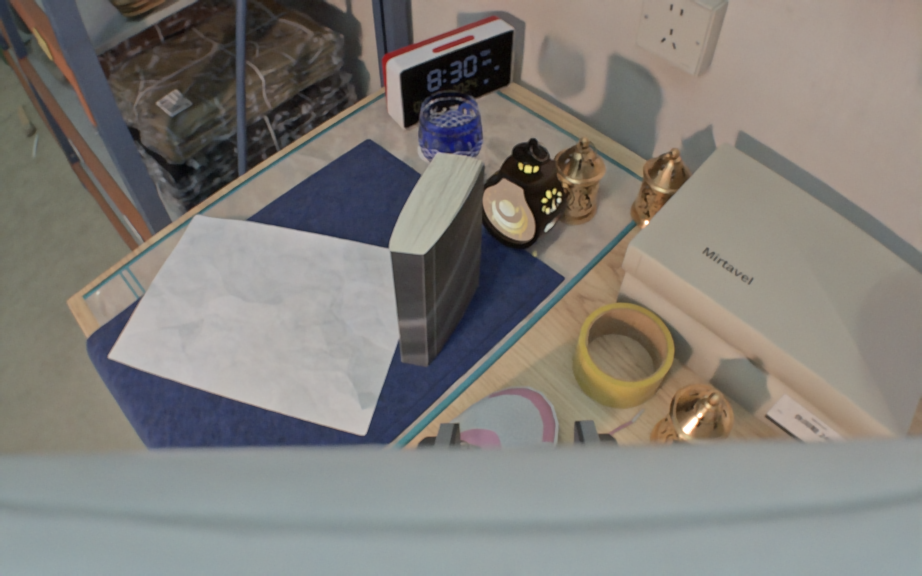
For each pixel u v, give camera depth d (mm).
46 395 1444
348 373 602
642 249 554
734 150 634
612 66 757
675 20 611
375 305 649
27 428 1383
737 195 594
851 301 517
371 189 747
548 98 879
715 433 488
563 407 585
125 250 1733
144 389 588
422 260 471
